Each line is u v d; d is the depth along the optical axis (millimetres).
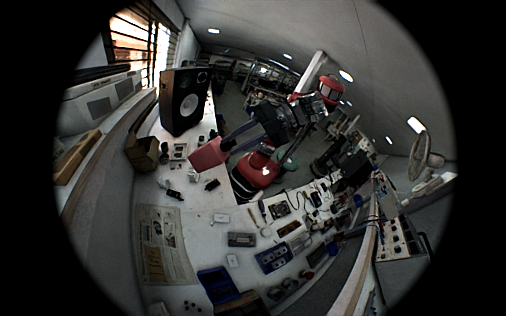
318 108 216
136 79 145
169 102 542
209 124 1115
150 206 406
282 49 1266
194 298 152
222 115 2862
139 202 372
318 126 6188
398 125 447
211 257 401
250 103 3190
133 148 347
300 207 851
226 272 355
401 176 476
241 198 1047
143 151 410
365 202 1074
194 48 1389
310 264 476
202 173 744
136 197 375
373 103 771
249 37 1022
